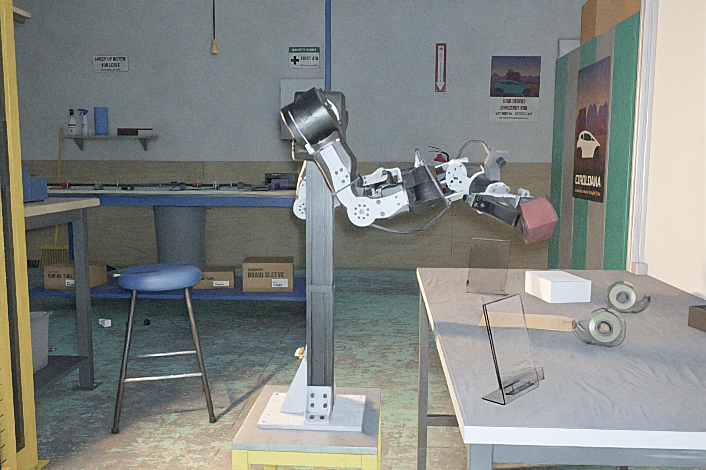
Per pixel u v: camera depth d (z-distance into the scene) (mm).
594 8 3944
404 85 6154
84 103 6349
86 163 6413
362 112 6207
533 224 1084
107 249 6505
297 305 4818
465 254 6306
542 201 1097
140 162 6381
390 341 3879
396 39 6108
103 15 6237
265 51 6190
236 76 6234
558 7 5991
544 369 1126
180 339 3900
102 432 2574
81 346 3040
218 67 6234
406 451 2420
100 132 6212
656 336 1341
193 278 2677
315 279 1506
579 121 4036
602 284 1899
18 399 2198
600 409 947
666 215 1931
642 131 2050
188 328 4152
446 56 6100
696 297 1725
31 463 2260
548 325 1400
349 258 6376
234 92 6253
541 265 6276
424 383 2183
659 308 1595
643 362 1168
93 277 4550
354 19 6108
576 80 4116
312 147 1317
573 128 4171
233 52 6209
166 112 6314
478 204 1165
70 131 6259
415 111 6177
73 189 4247
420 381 2183
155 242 6468
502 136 6158
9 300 2157
